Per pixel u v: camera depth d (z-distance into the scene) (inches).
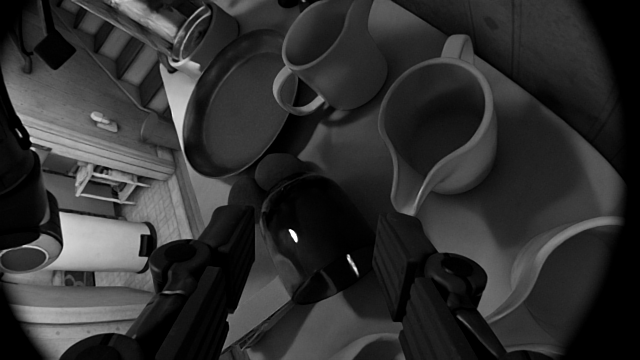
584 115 7.06
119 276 79.11
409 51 10.48
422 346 2.20
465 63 6.03
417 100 7.88
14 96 49.15
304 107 11.56
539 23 6.11
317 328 9.61
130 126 73.08
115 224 67.43
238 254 3.05
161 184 77.77
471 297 2.38
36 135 50.22
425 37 10.24
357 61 9.04
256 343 10.80
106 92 74.51
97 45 80.45
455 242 7.99
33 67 58.12
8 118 7.92
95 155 59.97
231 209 3.58
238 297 3.14
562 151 6.98
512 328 4.87
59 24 76.78
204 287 2.29
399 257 2.96
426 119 8.95
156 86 79.90
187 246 2.75
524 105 7.83
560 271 6.16
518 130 7.77
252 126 13.99
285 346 10.08
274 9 16.07
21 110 48.90
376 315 8.66
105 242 62.60
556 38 5.94
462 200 8.19
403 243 3.09
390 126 7.23
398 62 10.62
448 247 8.06
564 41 5.75
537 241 5.23
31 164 9.28
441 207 8.47
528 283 4.34
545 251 4.31
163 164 72.38
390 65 10.78
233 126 14.84
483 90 5.69
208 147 15.60
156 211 75.69
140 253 69.50
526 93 7.87
